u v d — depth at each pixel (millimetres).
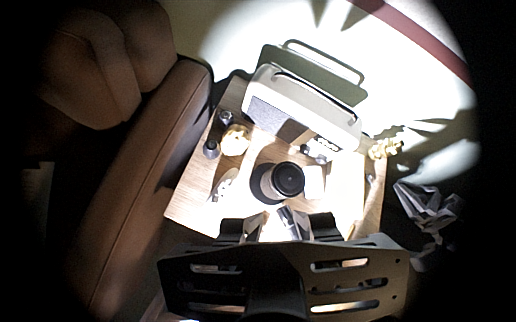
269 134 487
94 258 311
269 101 353
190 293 100
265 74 355
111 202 352
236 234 133
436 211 266
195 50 497
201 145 447
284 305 70
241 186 433
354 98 441
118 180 369
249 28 377
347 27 296
